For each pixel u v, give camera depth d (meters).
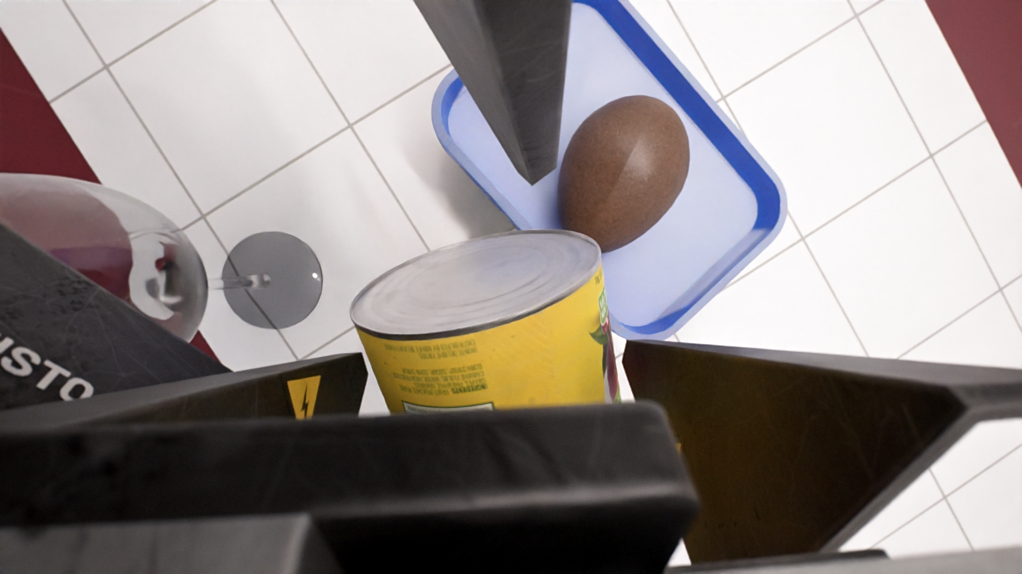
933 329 0.337
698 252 0.248
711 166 0.246
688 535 0.094
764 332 0.329
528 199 0.242
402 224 0.312
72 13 0.294
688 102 0.237
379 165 0.309
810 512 0.057
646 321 0.248
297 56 0.303
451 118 0.238
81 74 0.296
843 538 0.054
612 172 0.188
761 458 0.067
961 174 0.332
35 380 0.066
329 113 0.306
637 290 0.247
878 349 0.335
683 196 0.246
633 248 0.246
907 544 0.344
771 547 0.065
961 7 0.329
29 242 0.078
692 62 0.318
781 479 0.063
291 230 0.308
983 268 0.337
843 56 0.323
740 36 0.319
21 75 0.296
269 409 0.075
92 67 0.296
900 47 0.325
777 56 0.321
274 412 0.076
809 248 0.328
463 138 0.239
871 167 0.328
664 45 0.225
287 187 0.307
